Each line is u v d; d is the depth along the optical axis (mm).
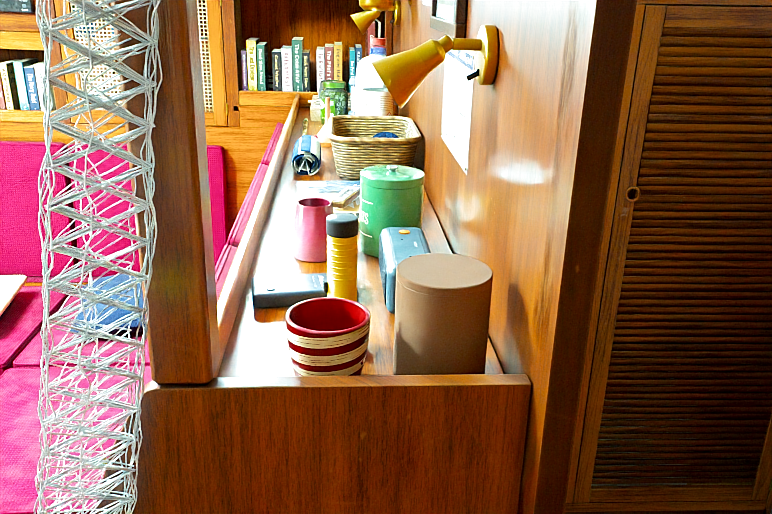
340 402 673
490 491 722
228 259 1177
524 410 690
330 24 2639
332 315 769
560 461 665
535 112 678
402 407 680
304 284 953
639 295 1808
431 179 1420
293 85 2470
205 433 675
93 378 1894
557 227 609
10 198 2420
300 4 2608
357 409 677
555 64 617
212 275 657
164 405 661
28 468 1541
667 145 1672
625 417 1938
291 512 714
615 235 1738
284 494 706
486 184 898
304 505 712
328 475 701
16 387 1846
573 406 645
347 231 764
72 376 589
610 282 1782
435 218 1313
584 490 2007
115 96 529
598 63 537
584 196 574
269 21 2621
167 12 541
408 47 1884
